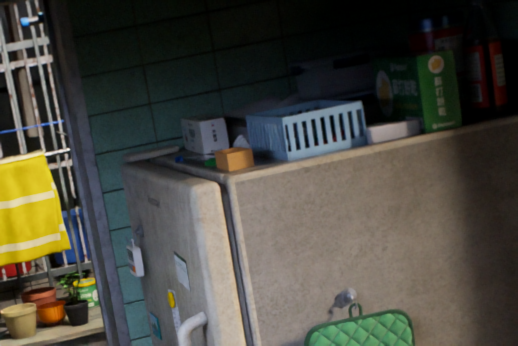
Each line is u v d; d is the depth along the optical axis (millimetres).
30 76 7101
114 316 2850
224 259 2140
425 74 2161
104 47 2741
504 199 2221
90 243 2905
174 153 2634
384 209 2180
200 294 2196
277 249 2156
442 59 2161
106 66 2749
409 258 2206
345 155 2149
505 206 2224
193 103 2802
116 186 2801
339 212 2165
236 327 2166
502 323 2263
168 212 2302
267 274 2160
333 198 2159
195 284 2217
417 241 2203
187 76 2788
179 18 2762
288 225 2152
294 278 2171
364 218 2176
